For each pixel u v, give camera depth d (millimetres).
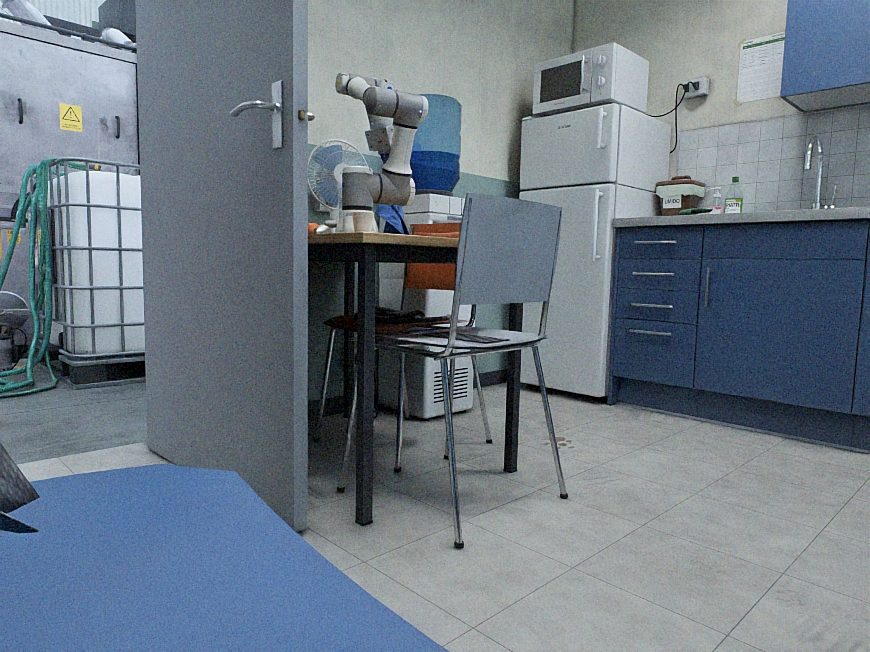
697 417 2686
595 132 2850
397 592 1207
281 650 306
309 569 421
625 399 2938
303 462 1448
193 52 1664
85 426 2354
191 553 411
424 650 330
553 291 3072
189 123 1706
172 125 1785
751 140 2930
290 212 1375
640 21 3311
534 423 2556
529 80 3367
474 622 1111
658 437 2384
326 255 1570
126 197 3121
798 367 2329
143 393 2960
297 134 1358
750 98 2930
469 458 2066
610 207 2826
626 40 3376
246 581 378
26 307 3892
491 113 3170
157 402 1990
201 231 1693
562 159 2990
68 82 4491
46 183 3066
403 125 1704
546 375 3132
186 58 1696
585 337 2951
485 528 1514
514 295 1533
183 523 455
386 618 366
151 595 357
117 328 3148
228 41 1526
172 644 310
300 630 325
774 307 2379
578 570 1313
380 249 1479
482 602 1178
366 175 1716
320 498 1683
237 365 1592
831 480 1929
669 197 3014
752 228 2421
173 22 1740
